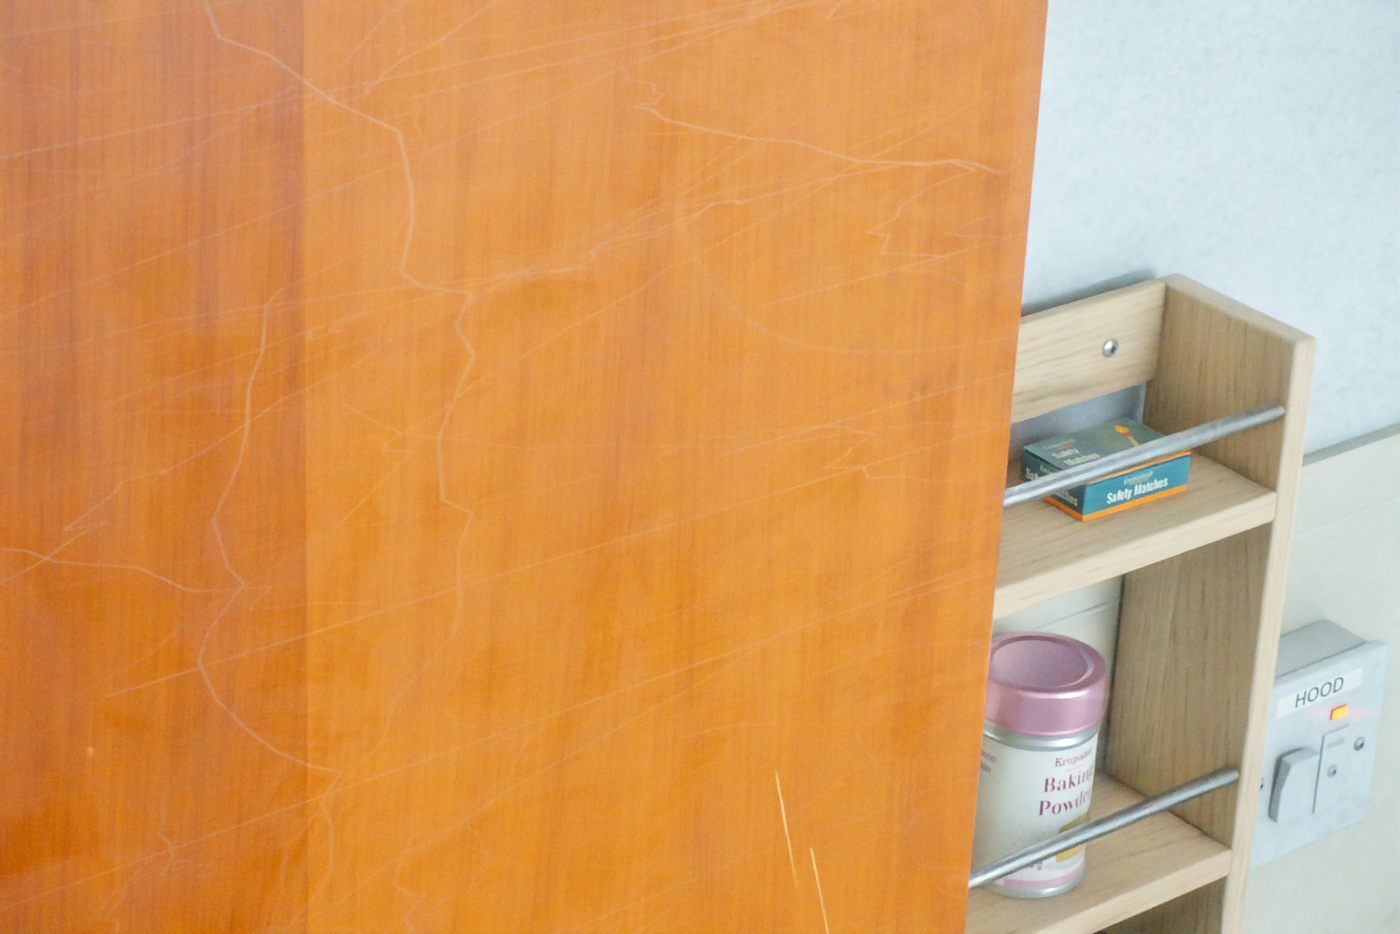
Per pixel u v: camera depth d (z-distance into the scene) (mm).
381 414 738
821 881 881
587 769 815
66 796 724
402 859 789
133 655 721
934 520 856
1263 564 1349
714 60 758
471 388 750
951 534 862
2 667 702
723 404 798
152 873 746
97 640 714
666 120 756
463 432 754
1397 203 1450
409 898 795
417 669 771
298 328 716
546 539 780
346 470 738
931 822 898
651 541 800
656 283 772
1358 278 1452
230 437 716
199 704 737
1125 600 1418
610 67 741
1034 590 1267
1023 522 1303
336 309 720
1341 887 1596
